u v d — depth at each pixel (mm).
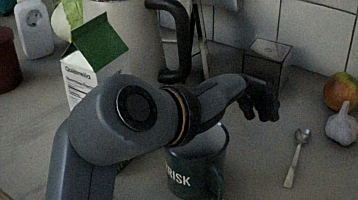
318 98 735
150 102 354
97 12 615
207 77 766
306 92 752
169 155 511
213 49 897
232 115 700
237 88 448
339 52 749
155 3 617
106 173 384
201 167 500
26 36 847
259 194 551
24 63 876
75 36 471
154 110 353
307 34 772
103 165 377
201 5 808
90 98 341
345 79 664
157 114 354
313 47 779
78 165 368
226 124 681
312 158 605
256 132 661
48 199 353
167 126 365
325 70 789
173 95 400
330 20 727
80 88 510
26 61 883
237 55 873
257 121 685
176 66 840
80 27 474
